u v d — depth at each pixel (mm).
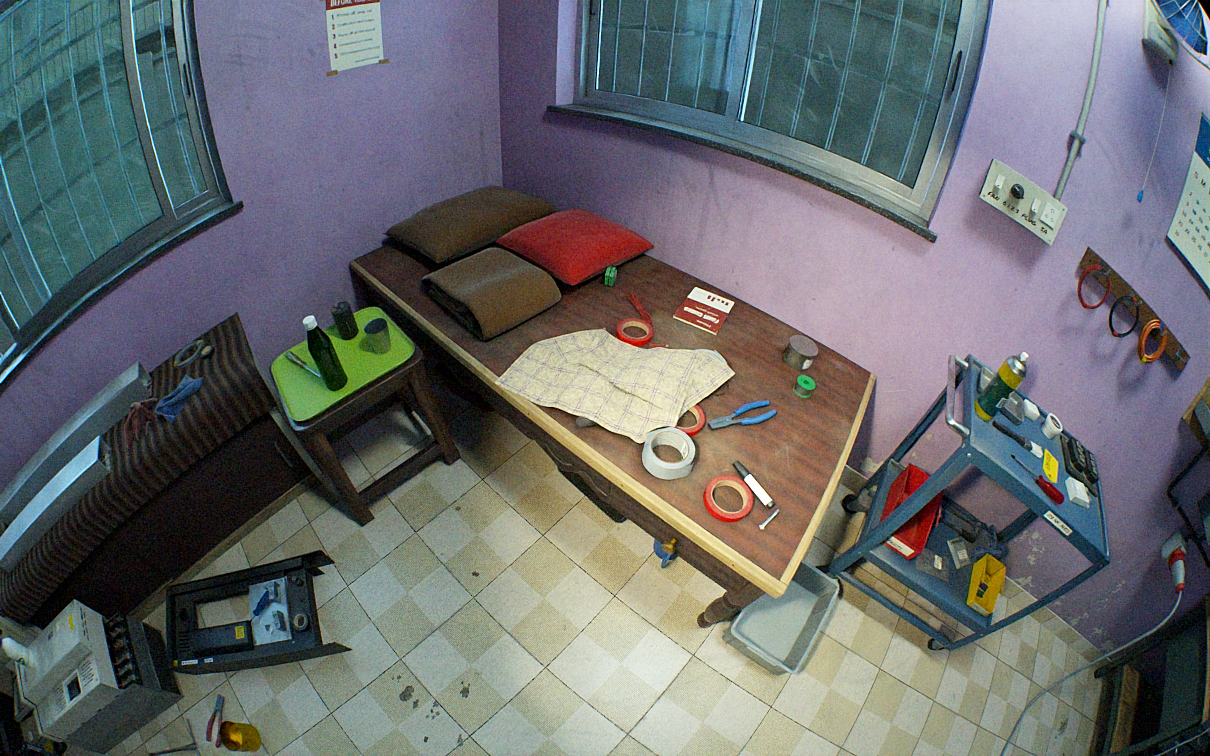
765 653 926
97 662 393
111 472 644
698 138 1138
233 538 1096
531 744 833
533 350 1132
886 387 1148
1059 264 560
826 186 957
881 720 800
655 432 905
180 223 909
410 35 1116
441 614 1082
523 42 1328
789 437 966
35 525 384
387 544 1222
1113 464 541
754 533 785
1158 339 328
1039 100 401
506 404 1137
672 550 858
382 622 1036
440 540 1255
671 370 1031
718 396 1054
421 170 1534
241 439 1013
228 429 933
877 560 933
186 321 1024
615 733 866
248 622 861
